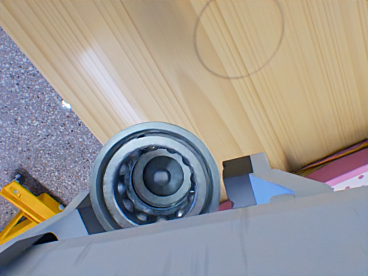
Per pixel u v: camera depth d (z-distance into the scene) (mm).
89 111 225
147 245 55
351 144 275
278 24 209
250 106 241
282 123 253
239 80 227
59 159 1313
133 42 203
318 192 68
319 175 263
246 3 199
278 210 53
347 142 273
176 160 111
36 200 1288
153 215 101
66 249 62
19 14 186
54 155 1299
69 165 1336
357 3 208
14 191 1238
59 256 60
